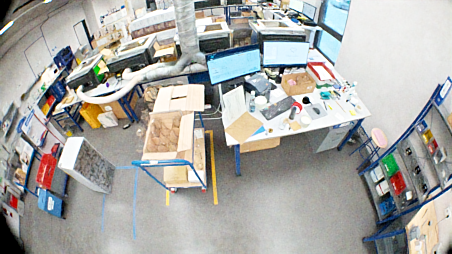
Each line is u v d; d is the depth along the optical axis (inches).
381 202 54.69
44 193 39.22
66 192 62.61
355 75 85.99
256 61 62.64
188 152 53.51
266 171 81.85
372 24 57.86
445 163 20.04
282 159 85.88
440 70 22.22
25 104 71.00
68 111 91.17
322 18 109.55
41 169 47.24
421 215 22.00
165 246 55.00
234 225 63.97
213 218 66.35
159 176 80.29
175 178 66.51
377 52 61.71
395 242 32.55
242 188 76.36
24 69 61.47
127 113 98.65
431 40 22.62
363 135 85.45
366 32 65.04
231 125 60.25
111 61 73.57
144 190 74.15
